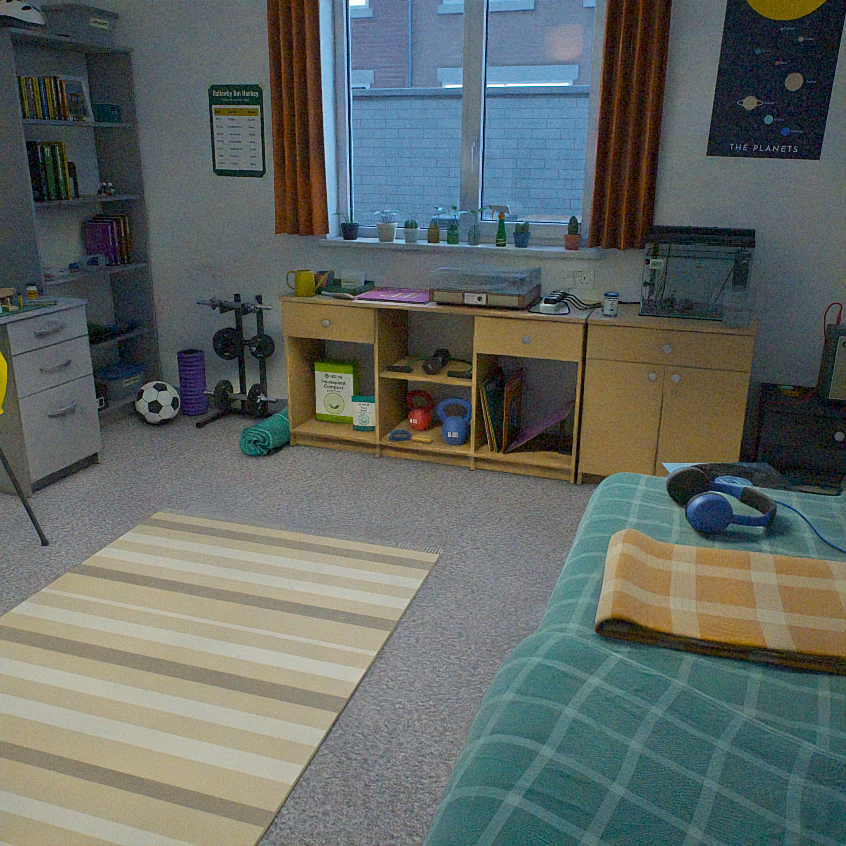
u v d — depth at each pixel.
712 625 1.140
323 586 2.665
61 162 3.722
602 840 0.775
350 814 1.763
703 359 3.150
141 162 4.204
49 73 3.879
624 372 3.266
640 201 3.373
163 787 1.825
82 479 3.520
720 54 3.202
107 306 4.428
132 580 2.693
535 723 0.938
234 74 3.895
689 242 3.165
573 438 3.437
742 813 0.808
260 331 4.182
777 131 3.214
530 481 3.534
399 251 3.882
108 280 4.413
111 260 4.166
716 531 1.455
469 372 3.656
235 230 4.140
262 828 1.718
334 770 1.887
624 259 3.551
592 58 3.467
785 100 3.175
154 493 3.383
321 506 3.273
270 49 3.688
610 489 1.676
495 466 3.627
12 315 3.118
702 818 0.801
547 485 3.494
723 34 3.179
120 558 2.836
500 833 0.789
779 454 3.542
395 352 3.826
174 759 1.909
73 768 1.879
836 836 0.783
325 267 4.035
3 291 3.241
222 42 3.868
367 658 2.292
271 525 3.099
